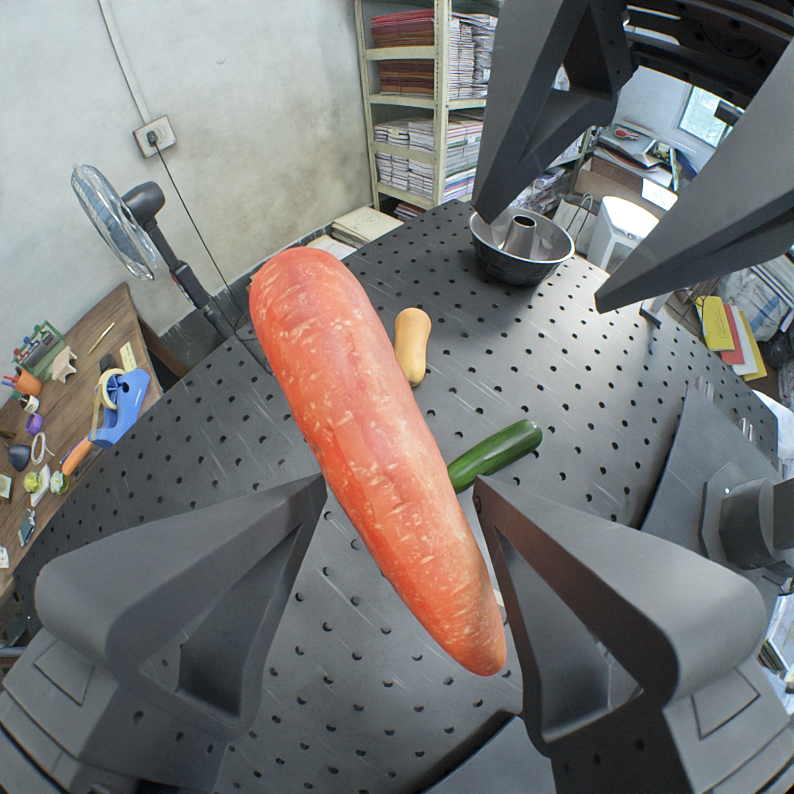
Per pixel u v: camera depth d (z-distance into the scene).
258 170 0.996
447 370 0.471
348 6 0.606
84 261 0.700
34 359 0.696
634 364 0.460
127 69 0.374
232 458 0.415
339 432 0.073
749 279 1.232
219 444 0.427
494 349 0.487
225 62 0.573
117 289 0.837
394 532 0.070
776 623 0.349
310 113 0.942
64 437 0.536
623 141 1.748
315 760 0.203
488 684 0.253
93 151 0.493
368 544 0.076
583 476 0.374
